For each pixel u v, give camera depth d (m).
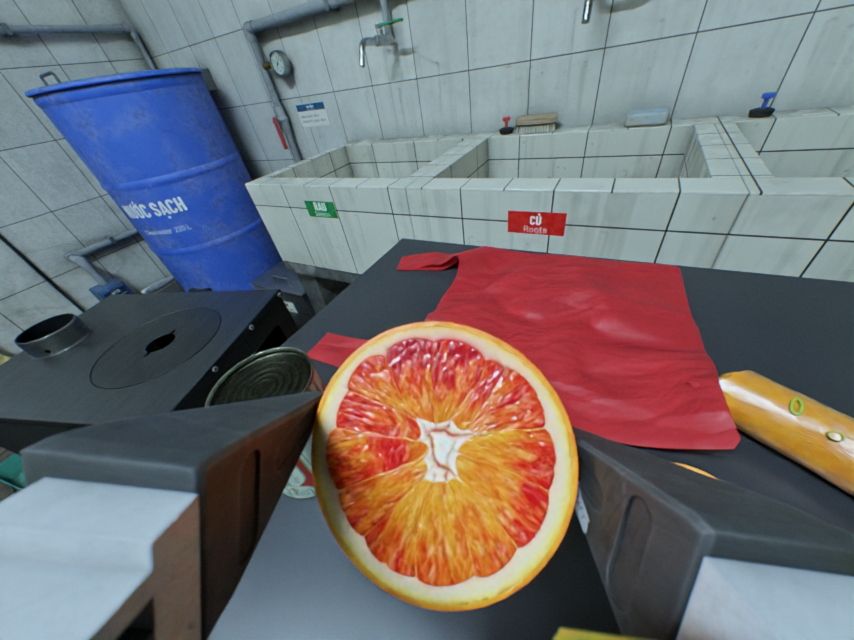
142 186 1.302
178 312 1.002
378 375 0.092
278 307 1.027
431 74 1.100
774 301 0.366
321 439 0.090
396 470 0.086
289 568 0.233
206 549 0.050
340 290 1.402
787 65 0.749
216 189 1.438
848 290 0.363
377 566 0.082
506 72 0.999
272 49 1.317
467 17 0.961
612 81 0.900
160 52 1.608
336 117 1.373
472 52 1.008
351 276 1.087
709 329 0.348
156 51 1.617
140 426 0.058
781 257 0.521
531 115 0.996
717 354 0.322
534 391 0.085
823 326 0.330
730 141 0.677
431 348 0.091
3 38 1.283
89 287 1.631
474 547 0.080
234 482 0.056
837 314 0.339
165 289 1.887
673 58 0.822
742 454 0.248
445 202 0.742
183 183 1.349
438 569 0.080
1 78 1.296
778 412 0.230
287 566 0.234
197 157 1.351
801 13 0.699
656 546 0.056
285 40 1.268
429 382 0.089
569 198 0.612
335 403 0.092
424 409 0.088
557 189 0.615
